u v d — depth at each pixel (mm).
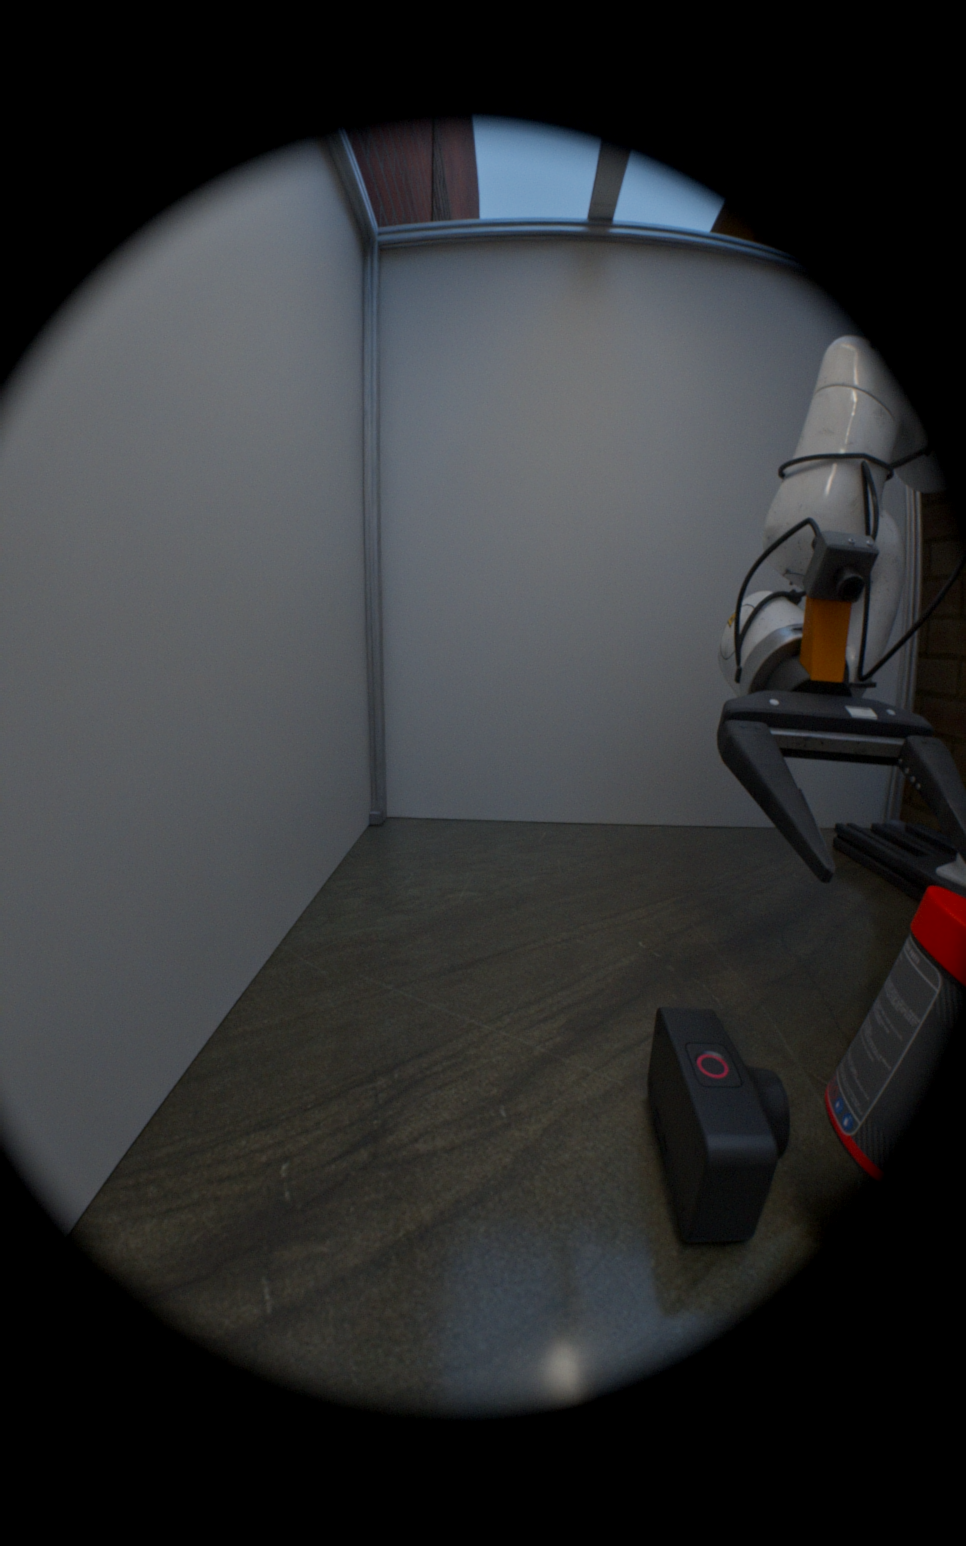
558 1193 222
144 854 257
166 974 274
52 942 193
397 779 763
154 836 265
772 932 440
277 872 427
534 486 672
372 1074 295
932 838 566
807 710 292
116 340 209
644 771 725
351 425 608
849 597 278
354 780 660
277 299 379
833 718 288
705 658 688
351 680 639
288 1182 225
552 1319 168
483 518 686
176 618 281
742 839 675
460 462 675
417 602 714
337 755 587
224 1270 181
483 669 722
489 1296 178
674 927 457
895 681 662
